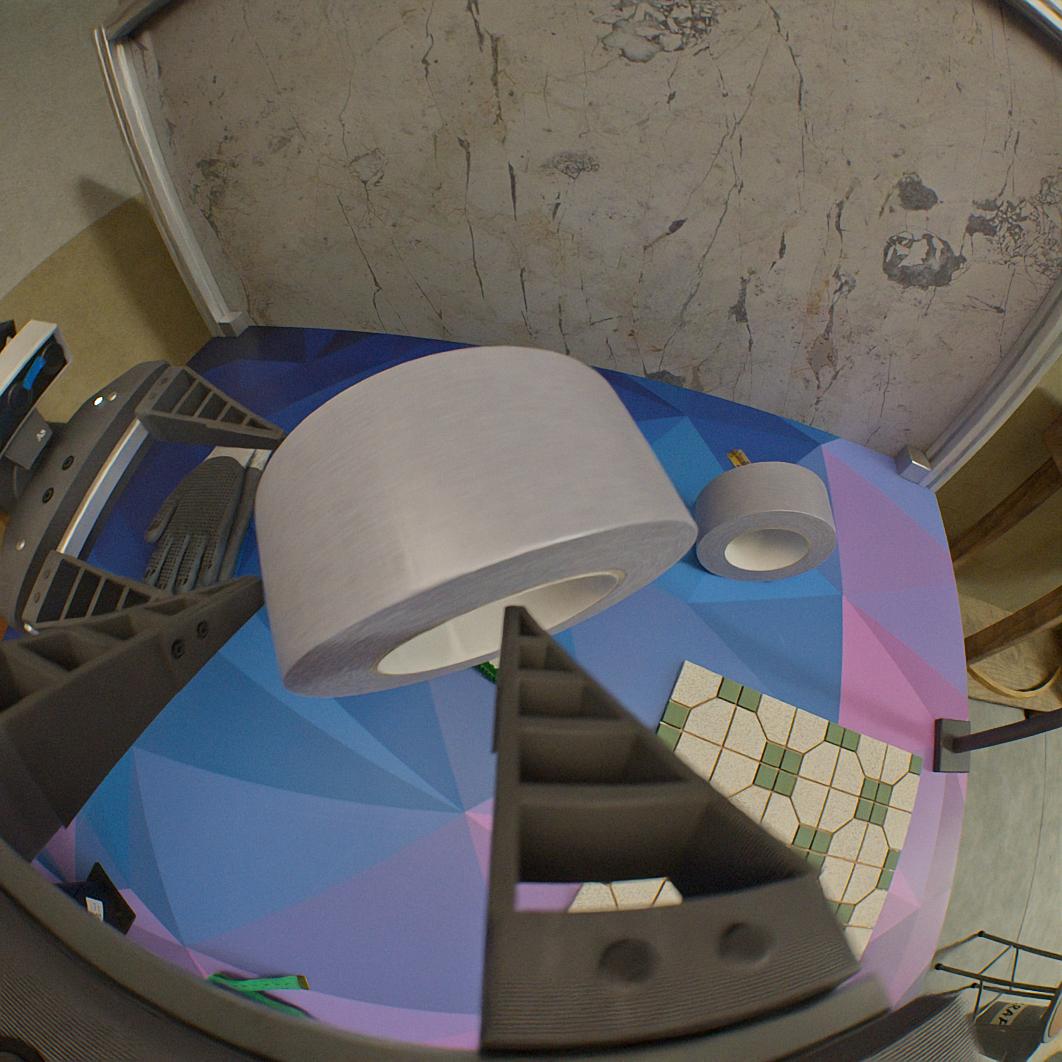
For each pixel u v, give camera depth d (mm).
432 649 151
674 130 279
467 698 346
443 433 78
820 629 369
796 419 516
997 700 853
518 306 516
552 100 283
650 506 85
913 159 195
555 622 160
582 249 423
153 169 351
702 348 484
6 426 92
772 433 505
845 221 285
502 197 391
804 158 253
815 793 283
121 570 401
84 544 132
